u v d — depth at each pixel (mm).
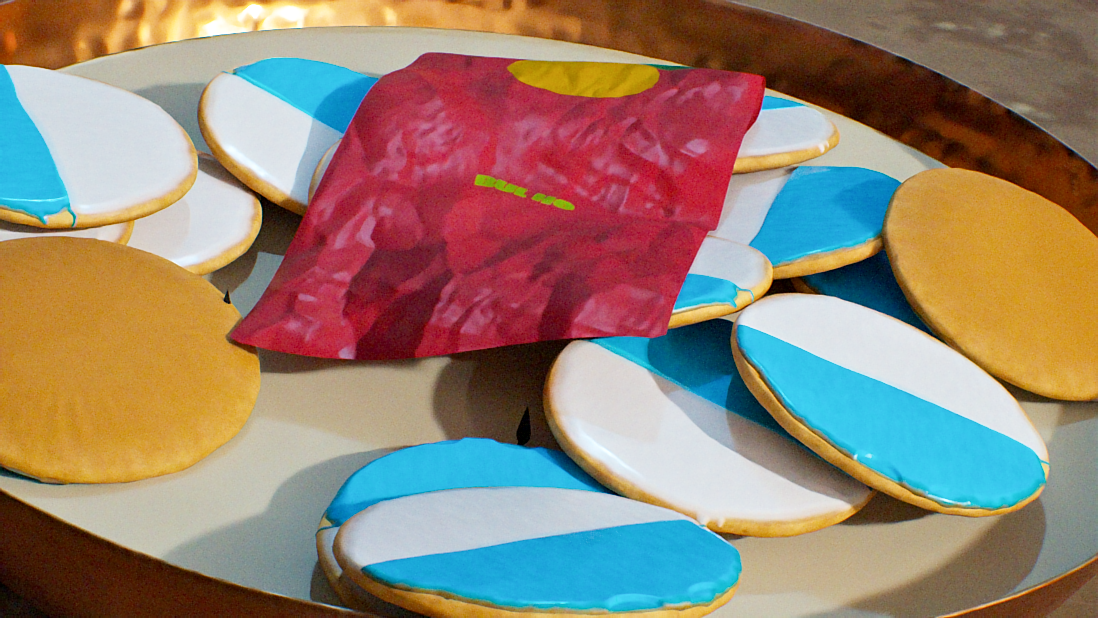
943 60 1072
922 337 662
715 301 631
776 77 887
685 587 501
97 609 542
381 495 572
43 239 645
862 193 739
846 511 594
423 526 533
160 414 598
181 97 812
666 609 491
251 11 874
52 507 575
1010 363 676
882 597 585
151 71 830
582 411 607
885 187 742
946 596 589
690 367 633
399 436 626
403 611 531
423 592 490
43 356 600
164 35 853
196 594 514
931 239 698
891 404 613
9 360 595
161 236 686
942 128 846
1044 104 1037
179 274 648
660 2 899
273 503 589
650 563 514
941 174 731
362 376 652
